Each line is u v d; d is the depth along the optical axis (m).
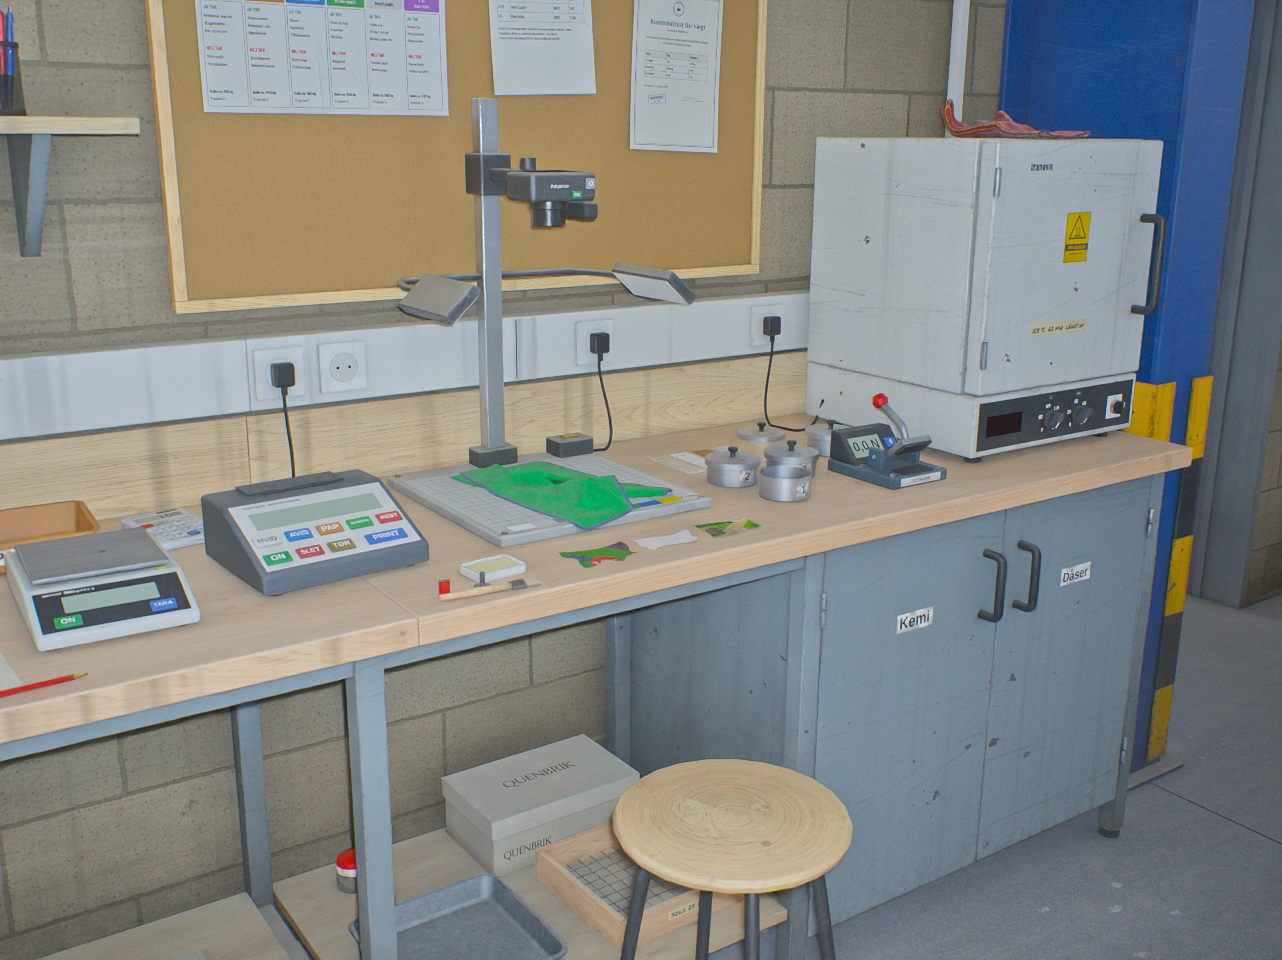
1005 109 3.020
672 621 2.506
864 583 2.170
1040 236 2.344
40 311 1.942
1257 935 2.477
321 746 2.378
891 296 2.489
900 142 2.412
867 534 2.074
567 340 2.416
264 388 2.093
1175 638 3.045
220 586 1.739
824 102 2.723
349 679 1.676
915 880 2.436
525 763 2.524
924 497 2.192
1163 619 3.005
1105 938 2.464
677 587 1.940
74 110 1.907
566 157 2.364
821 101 2.718
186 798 2.249
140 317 2.026
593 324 2.430
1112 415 2.597
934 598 2.284
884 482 2.244
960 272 2.336
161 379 2.005
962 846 2.498
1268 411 4.018
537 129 2.318
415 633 1.634
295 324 2.172
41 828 2.115
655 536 1.969
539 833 2.382
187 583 1.630
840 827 1.677
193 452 2.091
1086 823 2.876
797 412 2.836
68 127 1.683
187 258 2.018
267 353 2.083
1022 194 2.291
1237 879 2.664
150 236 2.008
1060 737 2.609
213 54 1.972
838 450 2.339
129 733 2.165
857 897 2.347
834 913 2.319
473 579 1.765
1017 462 2.432
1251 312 4.002
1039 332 2.402
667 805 1.729
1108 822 2.809
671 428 2.644
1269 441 4.065
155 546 1.696
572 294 2.472
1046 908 2.559
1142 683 3.021
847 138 2.527
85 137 1.924
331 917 2.225
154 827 2.227
